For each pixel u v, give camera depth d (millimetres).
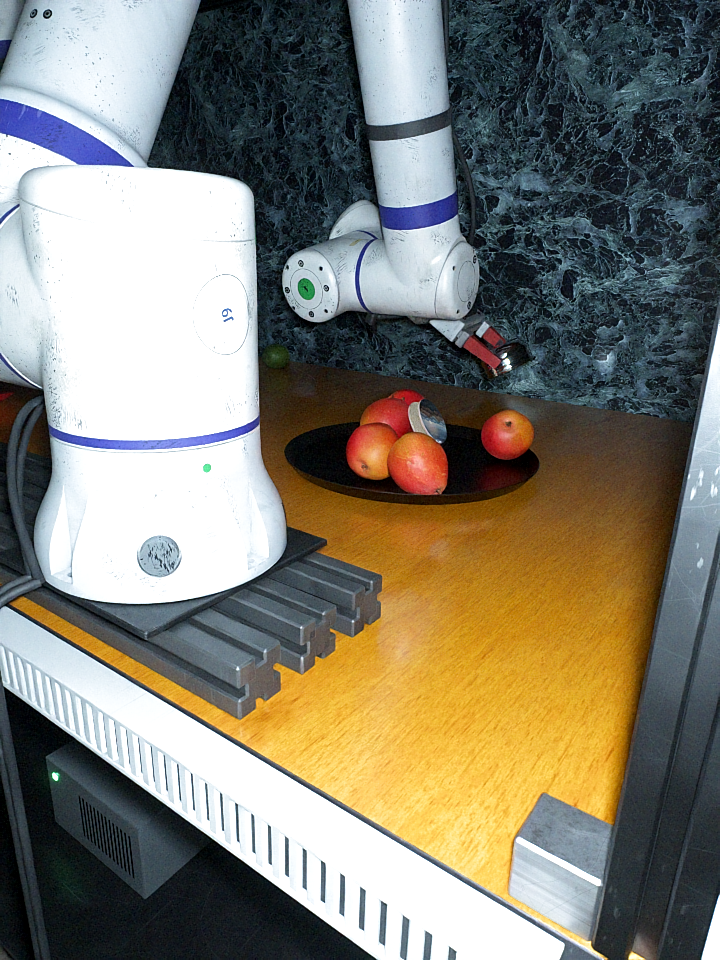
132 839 1009
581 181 1240
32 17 543
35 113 518
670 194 1161
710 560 221
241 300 466
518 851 303
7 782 503
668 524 759
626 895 273
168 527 464
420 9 681
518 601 581
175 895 1045
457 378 1492
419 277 843
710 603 233
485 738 416
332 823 355
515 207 1322
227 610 501
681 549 226
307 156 1576
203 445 467
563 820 313
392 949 324
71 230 408
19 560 527
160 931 990
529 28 1226
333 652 500
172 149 1825
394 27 686
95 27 542
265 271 1741
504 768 393
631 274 1230
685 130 1125
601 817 360
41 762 1303
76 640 506
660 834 267
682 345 1210
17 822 508
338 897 342
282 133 1601
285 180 1631
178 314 431
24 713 1436
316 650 478
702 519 219
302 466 917
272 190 1661
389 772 387
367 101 748
